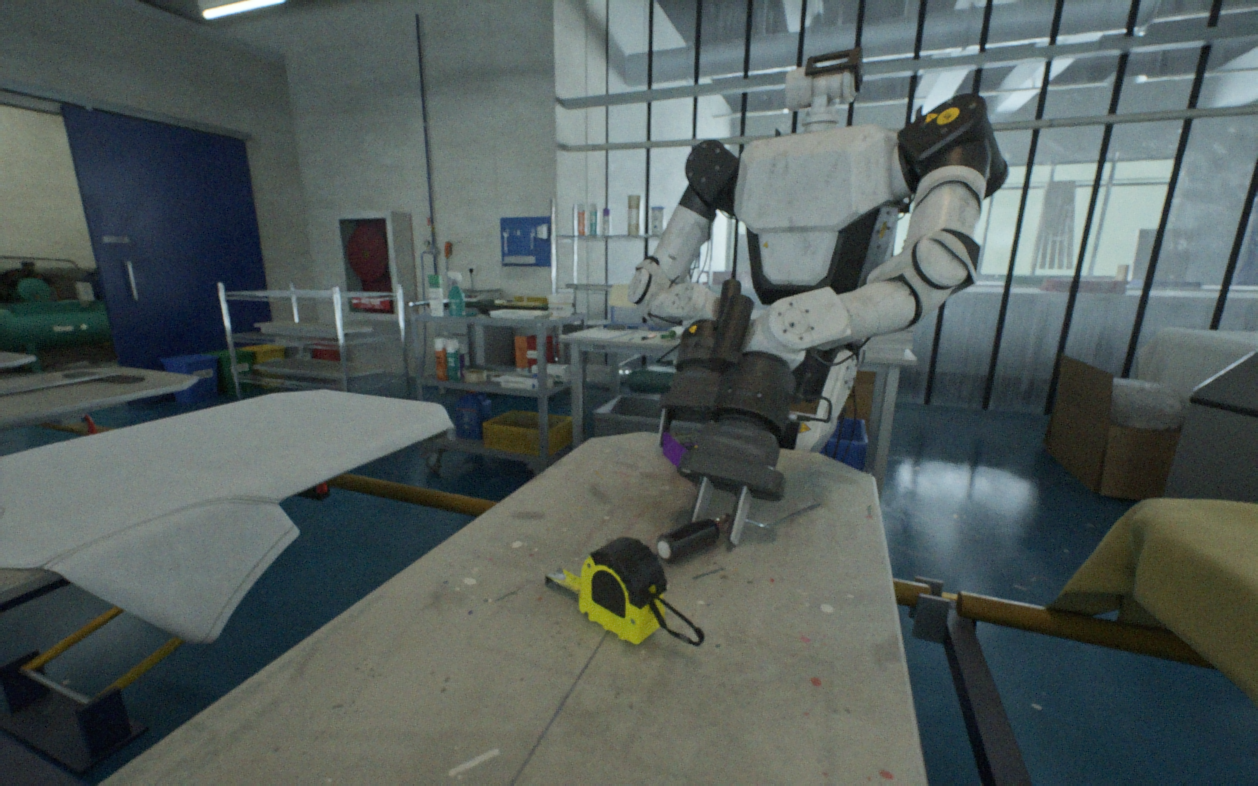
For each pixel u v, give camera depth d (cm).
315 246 571.7
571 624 46.5
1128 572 72.8
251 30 537.7
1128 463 276.2
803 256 96.4
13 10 358.1
